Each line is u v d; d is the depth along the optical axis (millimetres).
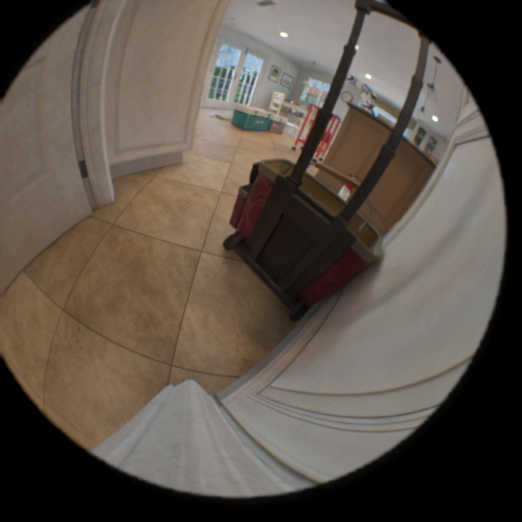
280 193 428
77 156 449
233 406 214
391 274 231
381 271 289
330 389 115
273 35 2002
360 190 274
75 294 383
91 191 598
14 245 223
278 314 576
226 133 2011
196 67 680
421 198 271
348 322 248
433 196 198
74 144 405
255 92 4032
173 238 698
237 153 1551
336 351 191
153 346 389
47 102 163
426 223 190
